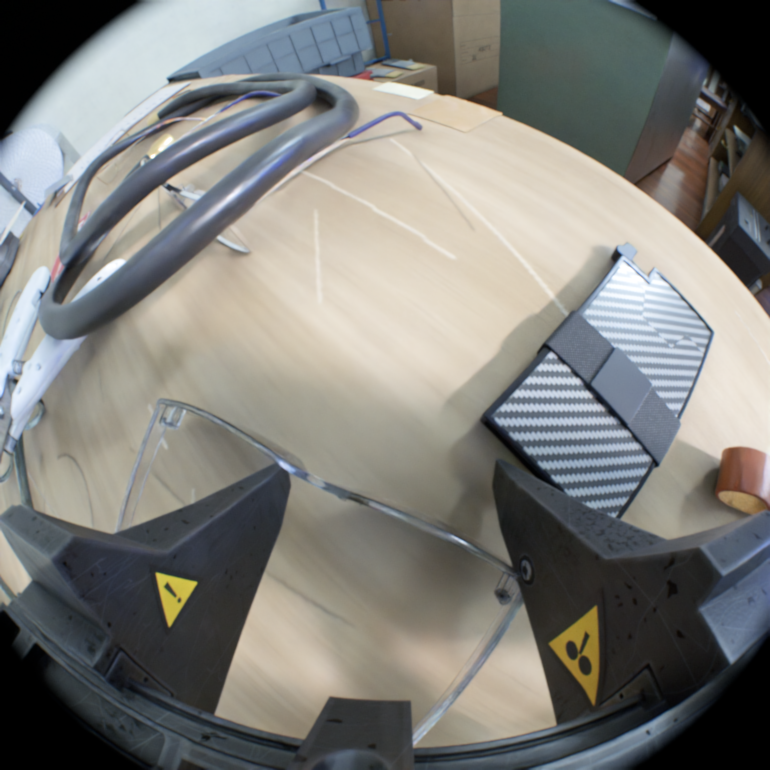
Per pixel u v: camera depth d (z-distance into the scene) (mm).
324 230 146
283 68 641
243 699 85
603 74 570
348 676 88
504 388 113
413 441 112
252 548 76
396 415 115
